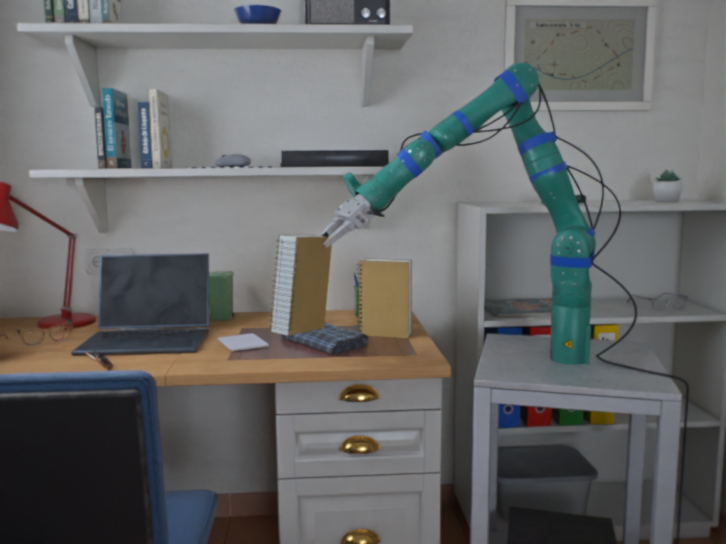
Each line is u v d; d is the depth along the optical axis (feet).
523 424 6.795
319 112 7.106
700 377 7.190
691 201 7.023
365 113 7.140
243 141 7.096
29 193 7.025
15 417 3.354
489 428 4.950
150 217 7.148
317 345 5.752
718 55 7.072
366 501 5.603
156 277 6.445
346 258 7.360
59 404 3.354
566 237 5.157
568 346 5.267
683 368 7.520
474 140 7.263
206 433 7.549
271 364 5.350
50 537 3.524
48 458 3.418
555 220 5.429
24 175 6.995
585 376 4.978
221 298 6.850
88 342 5.899
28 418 3.360
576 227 5.253
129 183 7.080
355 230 7.321
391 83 7.112
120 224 7.137
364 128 7.163
